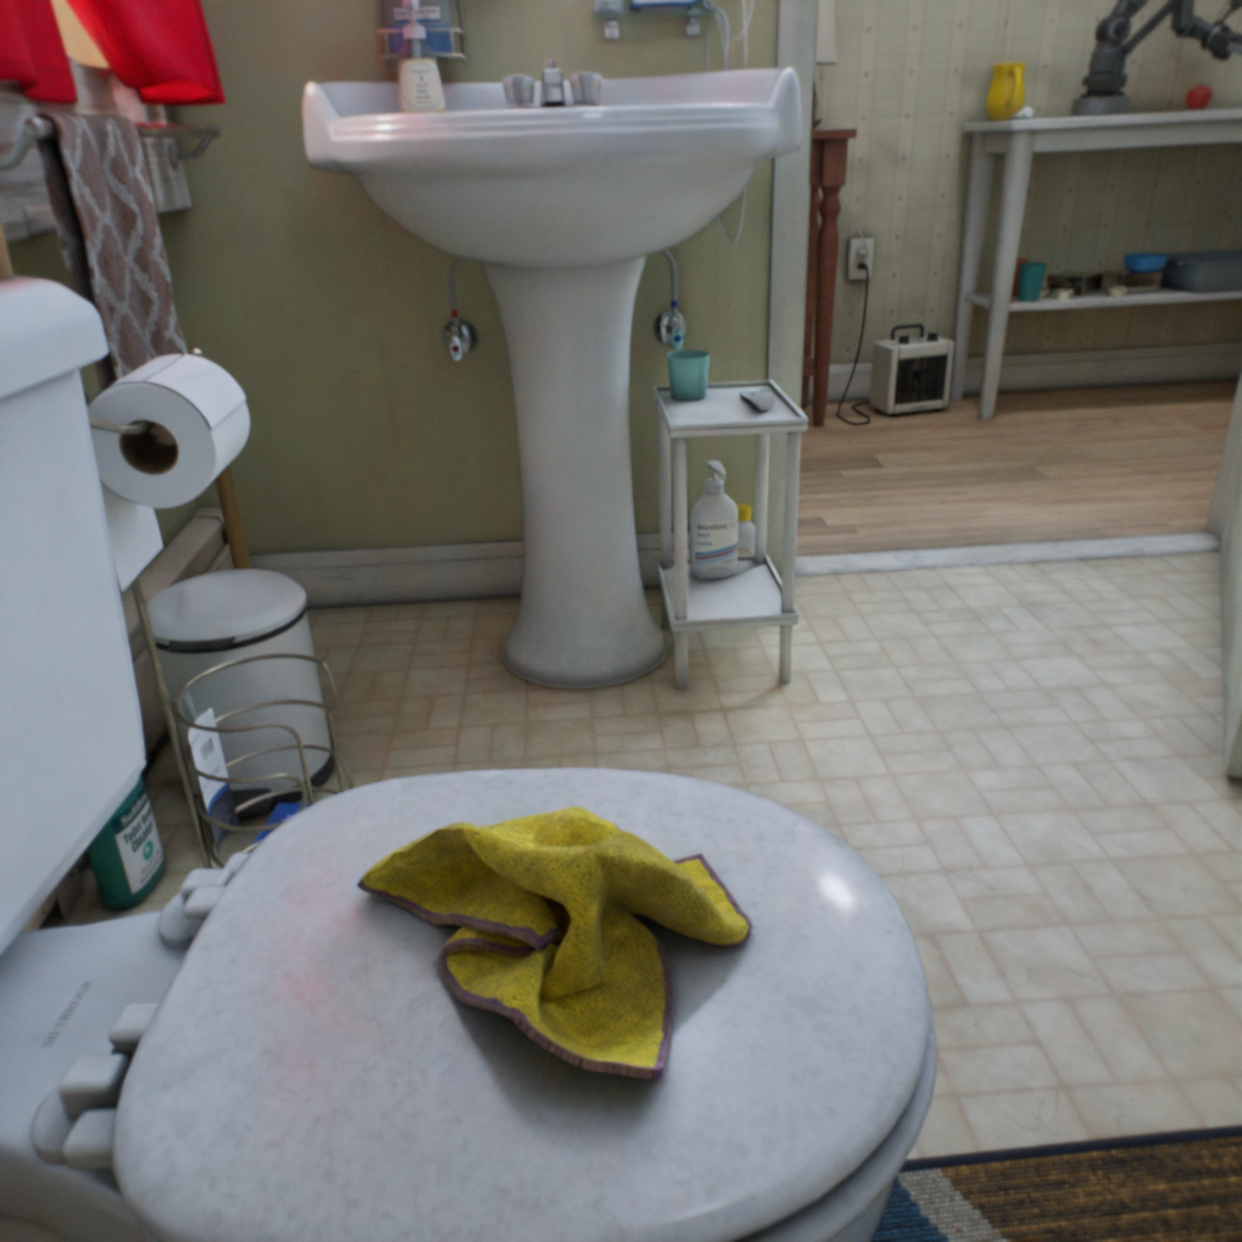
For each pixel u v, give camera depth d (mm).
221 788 1041
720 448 1914
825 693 1618
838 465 2708
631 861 501
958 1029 1014
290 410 1827
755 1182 426
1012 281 2892
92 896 1238
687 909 519
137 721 727
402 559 1950
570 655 1649
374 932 562
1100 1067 970
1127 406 3148
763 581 1730
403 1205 421
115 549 830
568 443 1528
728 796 669
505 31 1605
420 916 569
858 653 1738
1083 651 1719
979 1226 825
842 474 2638
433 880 584
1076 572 2018
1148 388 3342
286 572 1941
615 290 1448
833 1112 454
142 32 1329
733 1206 419
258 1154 444
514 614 1925
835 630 1820
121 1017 523
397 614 1943
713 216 1376
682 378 1587
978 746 1468
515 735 1534
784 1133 445
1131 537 2171
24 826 596
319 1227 415
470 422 1859
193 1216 424
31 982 605
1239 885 1191
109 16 1303
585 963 495
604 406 1520
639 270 1474
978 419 3076
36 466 598
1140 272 3017
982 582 1989
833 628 1828
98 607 670
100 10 1297
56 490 619
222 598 1296
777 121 1341
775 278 1775
